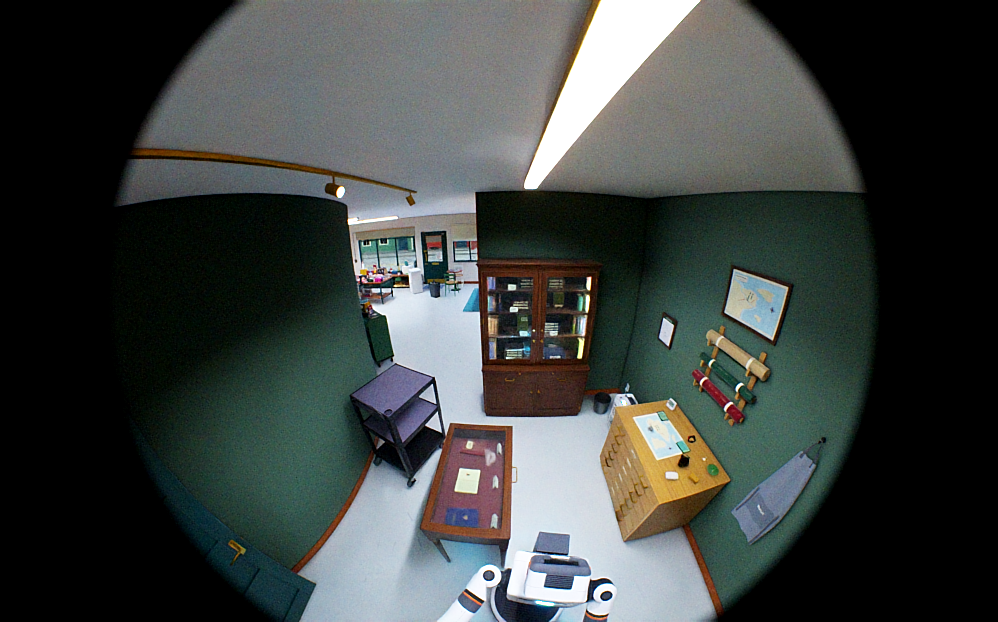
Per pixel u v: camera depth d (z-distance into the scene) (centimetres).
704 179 107.7
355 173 118.0
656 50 24.6
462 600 46.3
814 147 26.5
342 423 187.9
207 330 76.6
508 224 271.5
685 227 183.2
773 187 77.2
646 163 102.6
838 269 45.9
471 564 128.8
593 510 169.0
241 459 83.5
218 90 19.1
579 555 129.2
